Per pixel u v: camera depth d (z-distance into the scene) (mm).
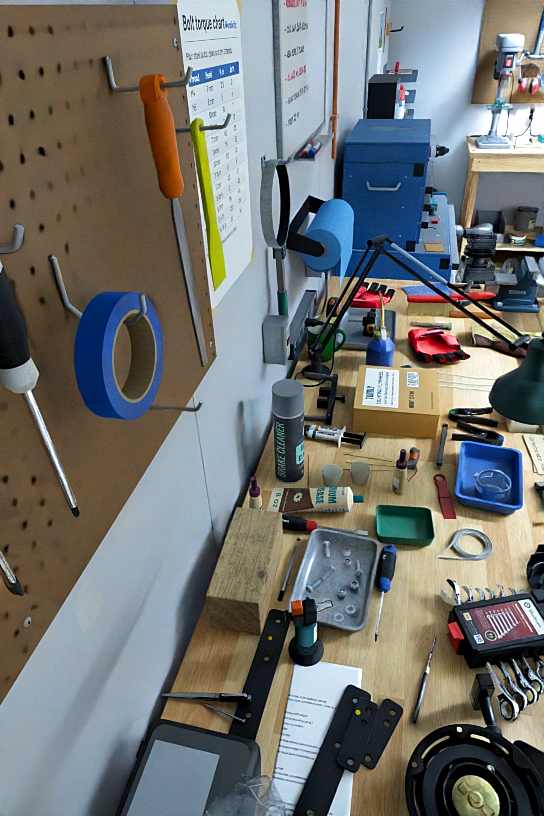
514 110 4179
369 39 2672
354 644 906
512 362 1592
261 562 938
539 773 736
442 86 4198
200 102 779
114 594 680
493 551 1048
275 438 1166
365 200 2127
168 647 885
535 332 1683
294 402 1094
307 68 1396
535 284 1836
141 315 459
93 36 476
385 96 2878
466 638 861
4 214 394
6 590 440
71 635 591
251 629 919
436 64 4128
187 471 885
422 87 4232
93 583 625
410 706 822
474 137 4262
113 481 594
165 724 719
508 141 3954
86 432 531
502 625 876
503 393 1075
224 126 599
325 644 908
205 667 884
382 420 1324
